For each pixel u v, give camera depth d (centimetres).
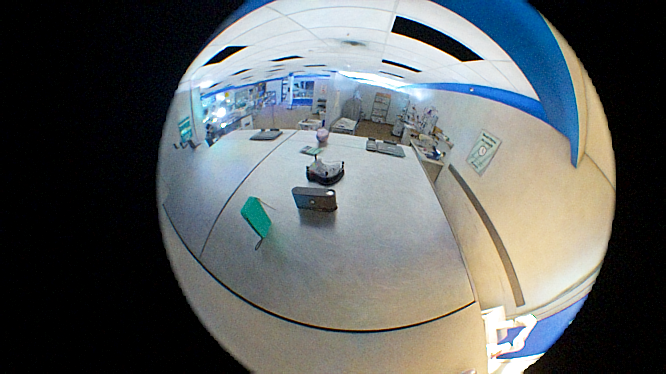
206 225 13.0
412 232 40.4
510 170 131.5
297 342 8.8
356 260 29.5
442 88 315.4
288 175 44.5
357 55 231.1
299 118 561.0
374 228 38.4
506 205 133.3
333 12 45.5
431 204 53.3
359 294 22.9
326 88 562.9
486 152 178.3
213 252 10.6
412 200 52.3
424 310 21.8
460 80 210.5
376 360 10.2
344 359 9.0
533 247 75.7
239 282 11.6
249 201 19.6
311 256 26.5
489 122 167.8
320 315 16.3
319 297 19.6
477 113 194.4
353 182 51.7
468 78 172.7
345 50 191.2
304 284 20.6
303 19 43.9
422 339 15.4
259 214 22.5
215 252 11.2
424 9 36.5
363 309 20.2
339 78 237.8
